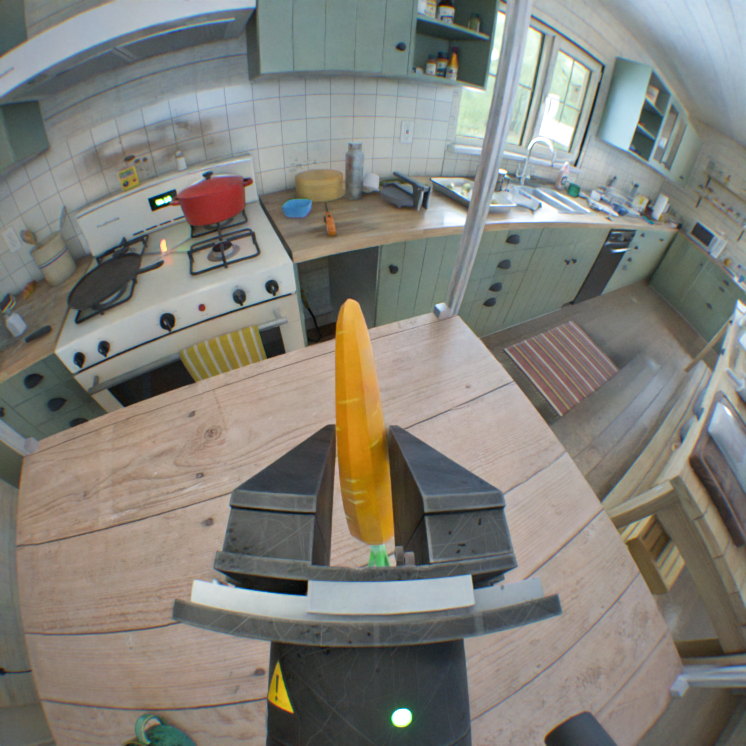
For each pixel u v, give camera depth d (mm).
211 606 57
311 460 108
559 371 1793
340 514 439
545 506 447
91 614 268
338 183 1051
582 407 1629
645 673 217
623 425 1550
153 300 676
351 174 1003
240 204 886
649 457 1193
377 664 50
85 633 242
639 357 1966
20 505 341
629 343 2065
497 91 329
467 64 815
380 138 1152
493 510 79
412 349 656
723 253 1904
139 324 671
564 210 1450
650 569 678
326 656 53
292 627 52
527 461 501
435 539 73
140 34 282
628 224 1537
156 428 503
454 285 672
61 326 629
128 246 829
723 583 296
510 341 1945
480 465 497
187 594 335
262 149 989
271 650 63
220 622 50
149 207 868
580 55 914
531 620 52
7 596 458
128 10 193
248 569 61
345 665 50
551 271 1602
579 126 1429
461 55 805
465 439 528
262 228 917
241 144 932
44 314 660
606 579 353
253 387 576
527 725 213
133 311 649
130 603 303
